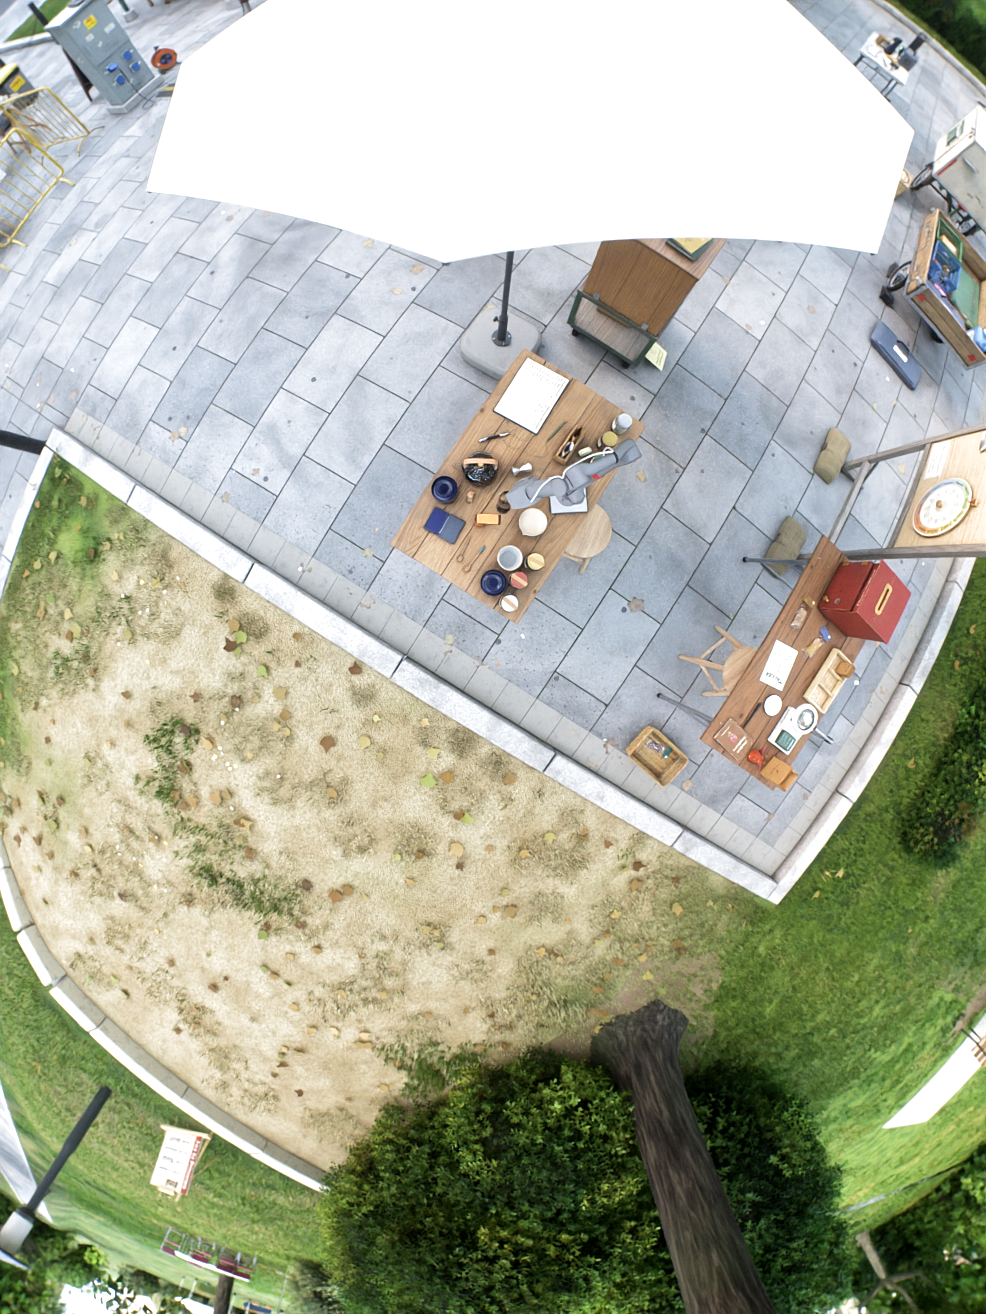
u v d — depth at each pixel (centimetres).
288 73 41.3
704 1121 237.1
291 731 270.2
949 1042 339.2
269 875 267.9
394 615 278.4
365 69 40.5
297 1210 291.1
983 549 127.0
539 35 33.7
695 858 290.1
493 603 203.0
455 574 201.3
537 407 189.6
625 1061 264.9
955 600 263.0
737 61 31.7
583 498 183.5
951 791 252.5
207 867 267.6
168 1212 333.4
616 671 283.5
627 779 293.5
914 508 179.4
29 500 253.0
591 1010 292.9
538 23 32.0
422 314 251.0
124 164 214.2
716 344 251.9
